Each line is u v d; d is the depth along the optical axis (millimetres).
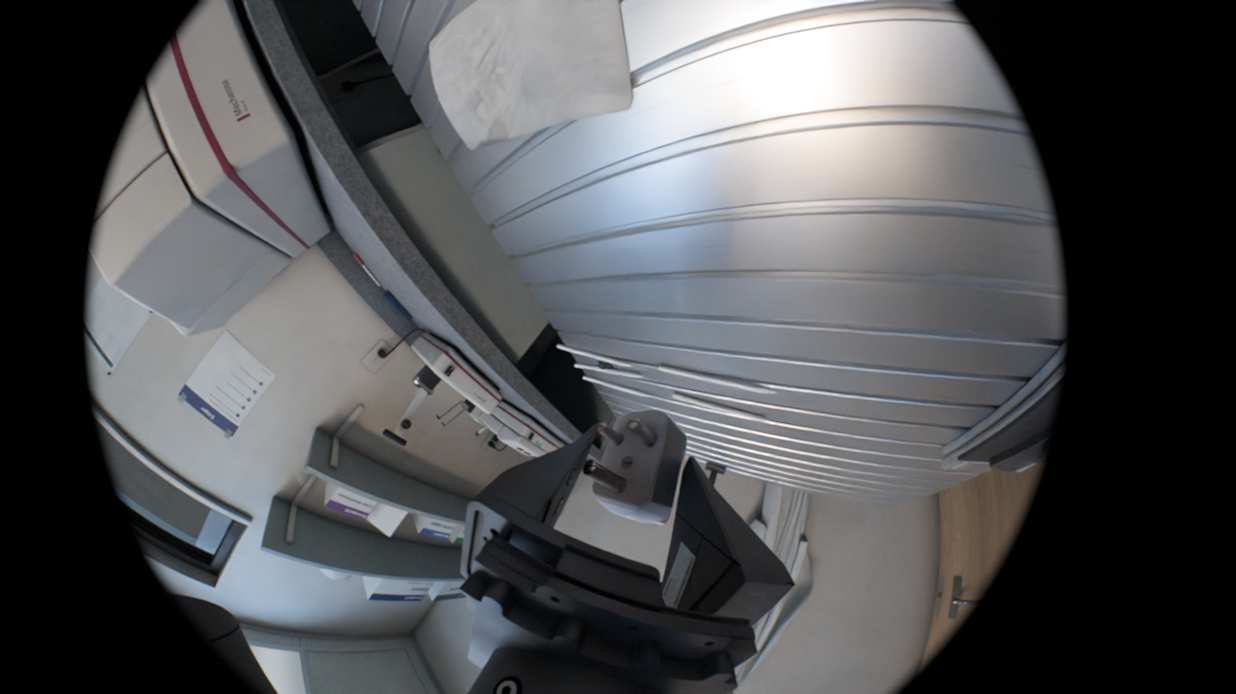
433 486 807
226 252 139
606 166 159
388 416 687
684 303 216
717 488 820
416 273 279
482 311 390
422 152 265
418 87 163
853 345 128
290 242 307
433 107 179
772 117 79
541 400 499
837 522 442
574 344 416
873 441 160
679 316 238
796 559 405
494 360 397
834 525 442
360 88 424
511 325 443
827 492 312
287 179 169
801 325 155
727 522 59
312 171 229
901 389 107
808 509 518
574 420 921
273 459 342
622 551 774
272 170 132
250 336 324
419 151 261
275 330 387
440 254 319
